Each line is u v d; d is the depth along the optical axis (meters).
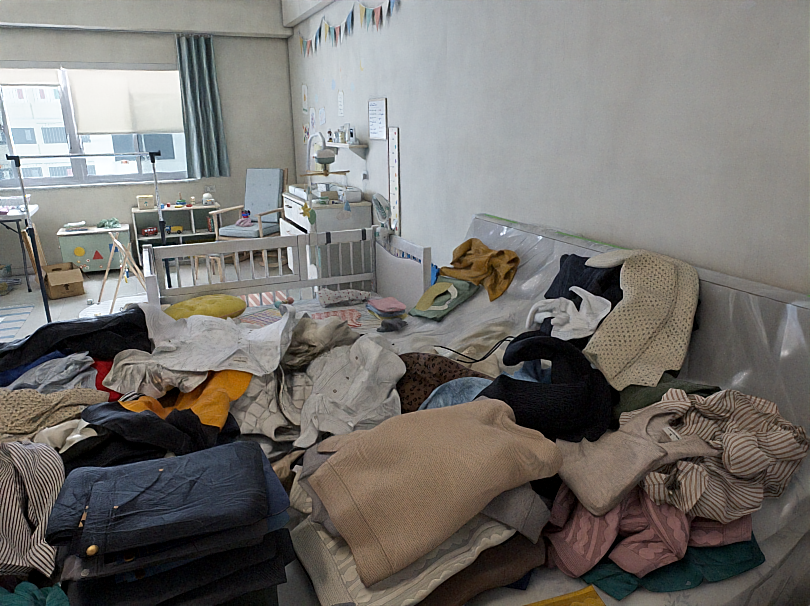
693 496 1.204
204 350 1.754
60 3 5.627
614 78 2.295
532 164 2.847
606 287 1.911
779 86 1.716
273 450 1.633
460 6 3.261
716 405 1.391
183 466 1.087
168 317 2.142
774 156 1.757
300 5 5.735
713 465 1.275
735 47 1.825
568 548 1.250
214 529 0.928
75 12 5.692
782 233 1.765
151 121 6.479
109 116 6.309
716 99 1.907
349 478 1.193
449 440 1.227
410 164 4.136
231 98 6.720
